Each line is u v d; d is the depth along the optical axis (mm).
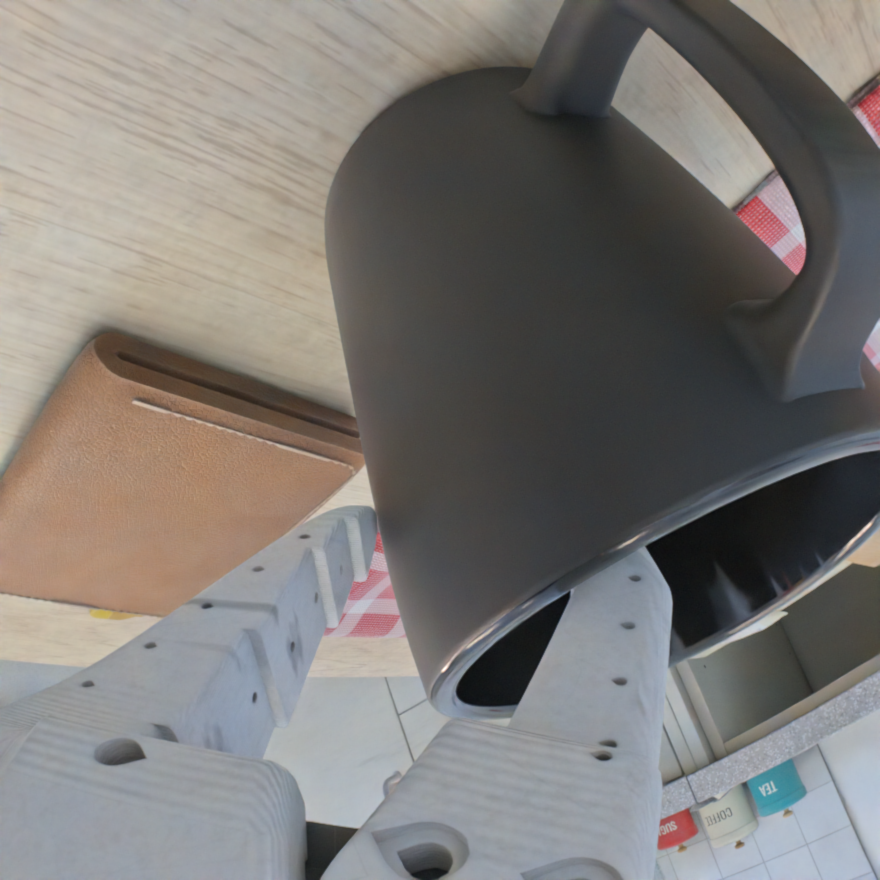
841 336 83
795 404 84
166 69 120
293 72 130
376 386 121
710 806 1250
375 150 138
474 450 97
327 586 106
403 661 445
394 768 1215
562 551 86
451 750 53
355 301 132
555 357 95
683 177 120
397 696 1241
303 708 1397
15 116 114
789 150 75
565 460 89
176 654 81
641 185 111
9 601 249
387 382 117
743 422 83
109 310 163
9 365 163
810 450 81
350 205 140
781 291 99
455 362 104
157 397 169
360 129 148
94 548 209
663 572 164
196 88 126
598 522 84
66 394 162
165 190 143
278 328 189
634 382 89
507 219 110
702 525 163
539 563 87
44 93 113
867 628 1229
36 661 296
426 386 108
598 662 78
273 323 187
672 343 90
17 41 104
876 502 125
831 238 72
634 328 92
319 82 134
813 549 144
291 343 195
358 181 139
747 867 1277
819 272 75
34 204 131
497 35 137
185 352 184
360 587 314
